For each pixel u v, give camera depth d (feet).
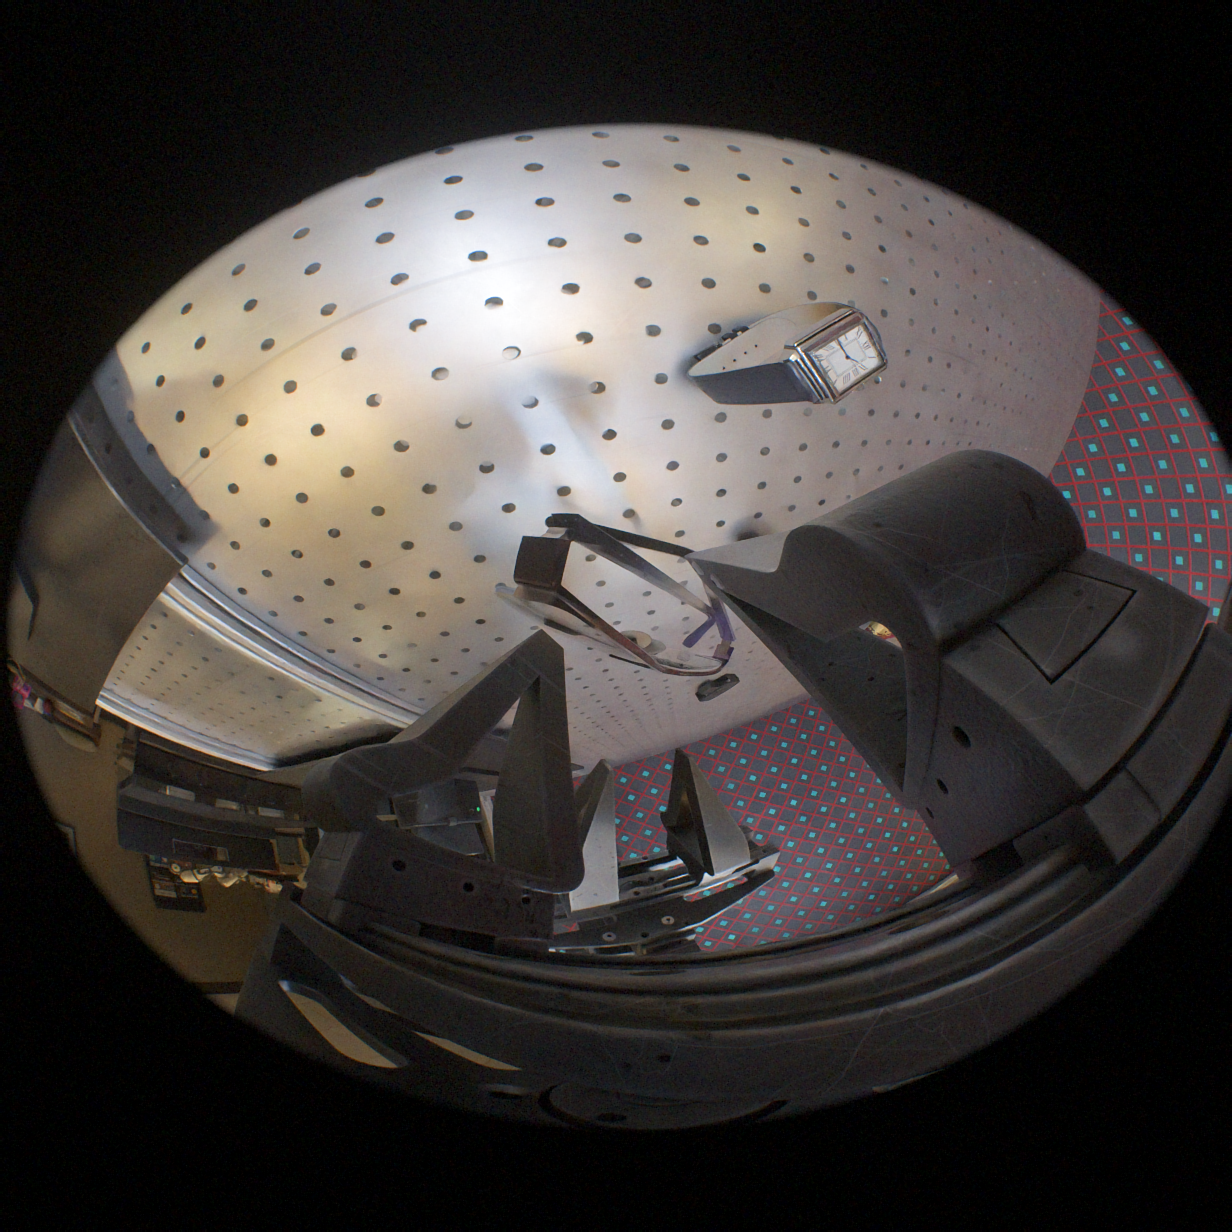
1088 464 0.512
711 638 1.037
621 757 2.343
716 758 2.592
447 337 0.206
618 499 0.502
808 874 1.807
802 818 2.138
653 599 0.766
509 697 0.231
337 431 0.249
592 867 0.319
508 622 0.677
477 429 0.330
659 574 0.267
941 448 0.547
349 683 0.622
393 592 0.510
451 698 0.211
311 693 0.635
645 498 0.515
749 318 0.258
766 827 2.147
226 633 0.327
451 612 0.595
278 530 0.311
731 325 0.268
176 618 0.283
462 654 0.718
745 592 0.171
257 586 0.357
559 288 0.186
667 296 0.219
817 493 0.607
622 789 2.522
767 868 0.471
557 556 0.169
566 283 0.181
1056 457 0.669
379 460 0.310
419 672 0.721
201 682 0.420
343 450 0.274
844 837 1.951
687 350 0.300
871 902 1.482
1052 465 0.723
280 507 0.286
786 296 0.221
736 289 0.213
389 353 0.195
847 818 2.052
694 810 0.407
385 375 0.218
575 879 0.167
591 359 0.289
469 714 0.192
